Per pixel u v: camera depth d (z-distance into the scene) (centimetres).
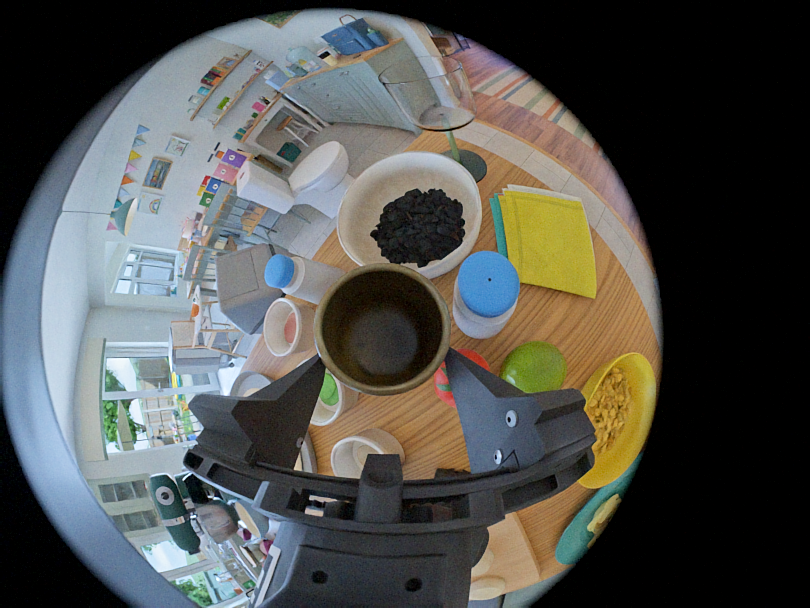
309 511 32.8
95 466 81.9
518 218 11.5
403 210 19.6
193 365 197.1
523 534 7.7
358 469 24.5
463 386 8.5
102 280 161.6
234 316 82.3
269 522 45.1
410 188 19.4
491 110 43.1
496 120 45.5
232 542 104.9
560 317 10.6
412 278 10.8
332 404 26.2
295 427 9.5
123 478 91.2
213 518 43.3
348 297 13.8
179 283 350.6
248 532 56.1
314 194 118.6
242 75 65.3
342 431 27.8
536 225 10.3
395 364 15.0
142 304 249.6
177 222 192.7
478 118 54.4
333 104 95.4
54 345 64.8
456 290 11.7
